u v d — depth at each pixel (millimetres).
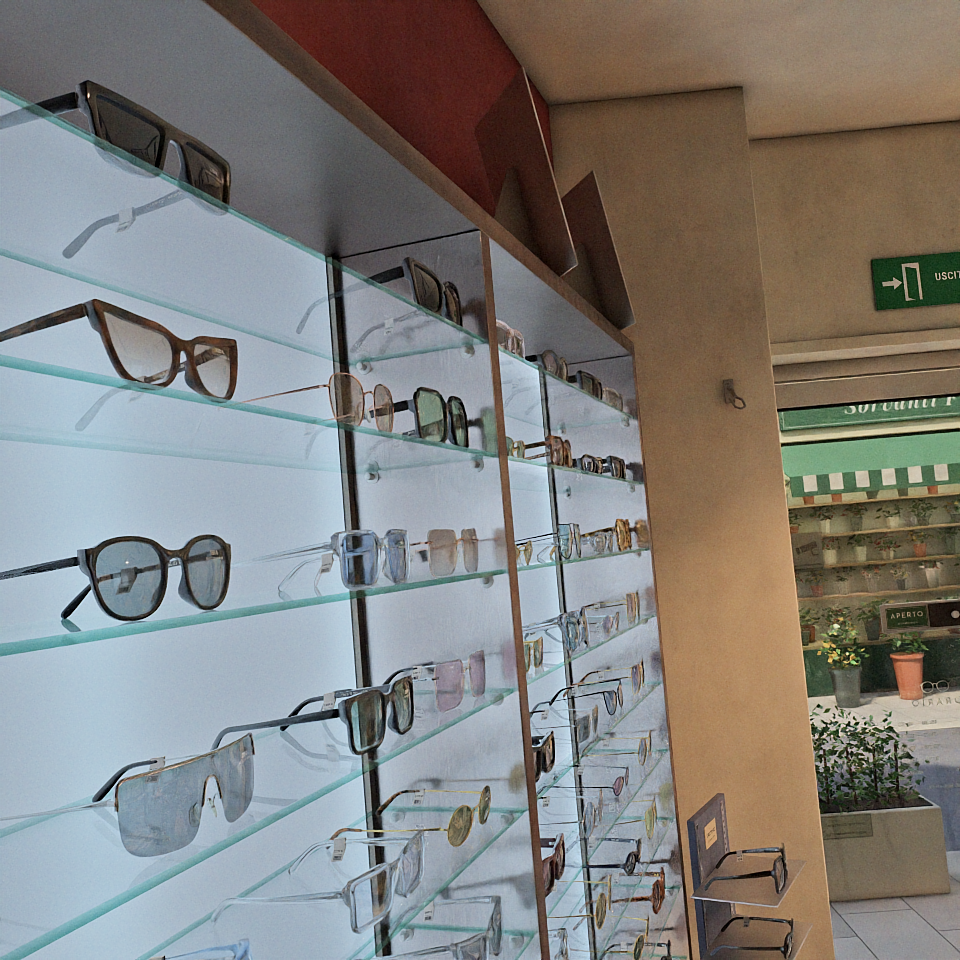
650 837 1753
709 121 2451
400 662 1113
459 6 1862
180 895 797
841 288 2760
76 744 707
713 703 2348
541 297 1427
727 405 2398
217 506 900
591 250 1861
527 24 2080
